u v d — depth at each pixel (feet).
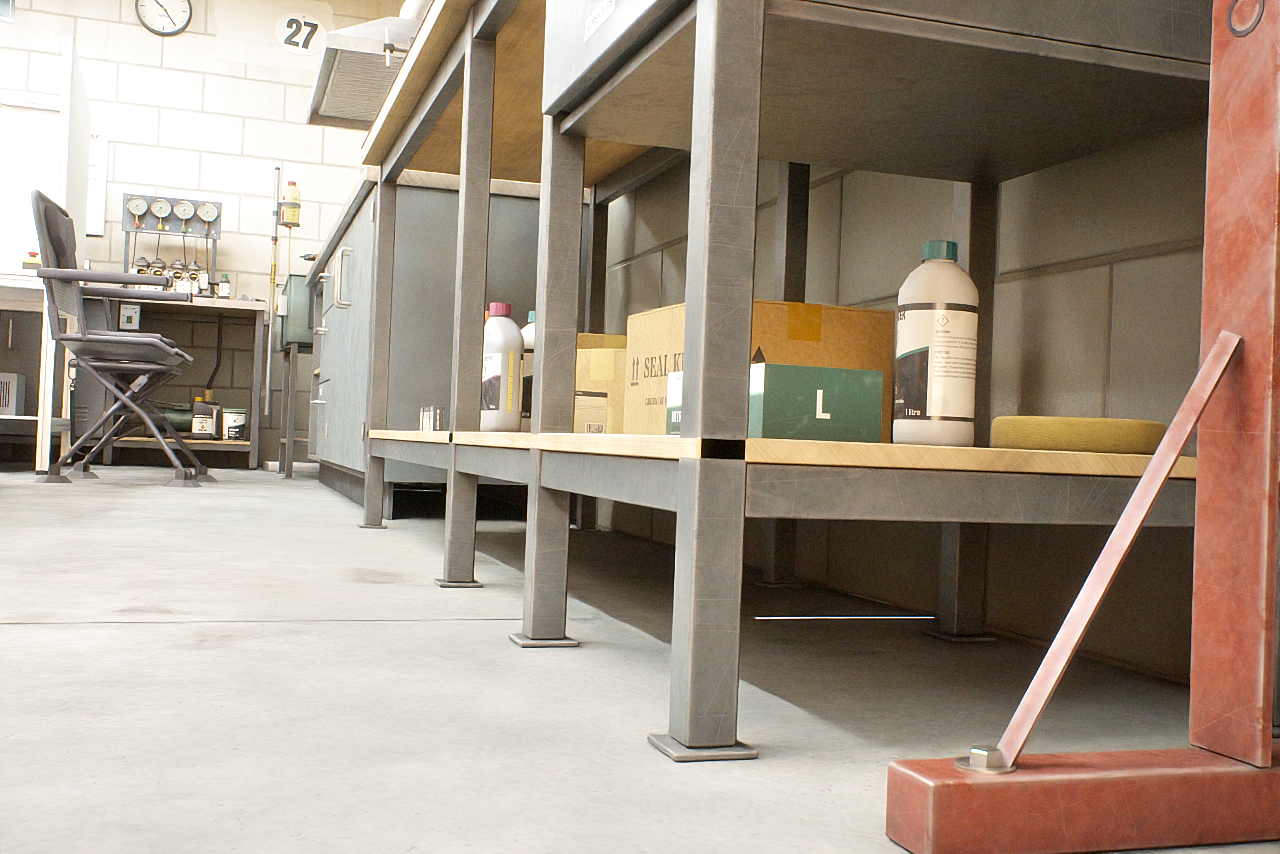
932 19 3.346
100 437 21.743
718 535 3.003
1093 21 3.500
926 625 5.469
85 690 3.476
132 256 23.838
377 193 10.738
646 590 6.353
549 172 4.537
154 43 23.986
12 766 2.692
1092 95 3.799
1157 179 4.495
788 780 2.811
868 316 5.454
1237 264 2.585
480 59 6.244
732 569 3.014
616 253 10.783
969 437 4.477
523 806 2.531
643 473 3.414
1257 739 2.484
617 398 7.000
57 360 21.538
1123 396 4.608
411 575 6.615
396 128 8.812
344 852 2.215
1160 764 2.476
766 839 2.381
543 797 2.600
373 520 9.836
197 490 14.604
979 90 3.790
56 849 2.181
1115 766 2.443
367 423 10.701
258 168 24.559
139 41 23.904
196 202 23.561
